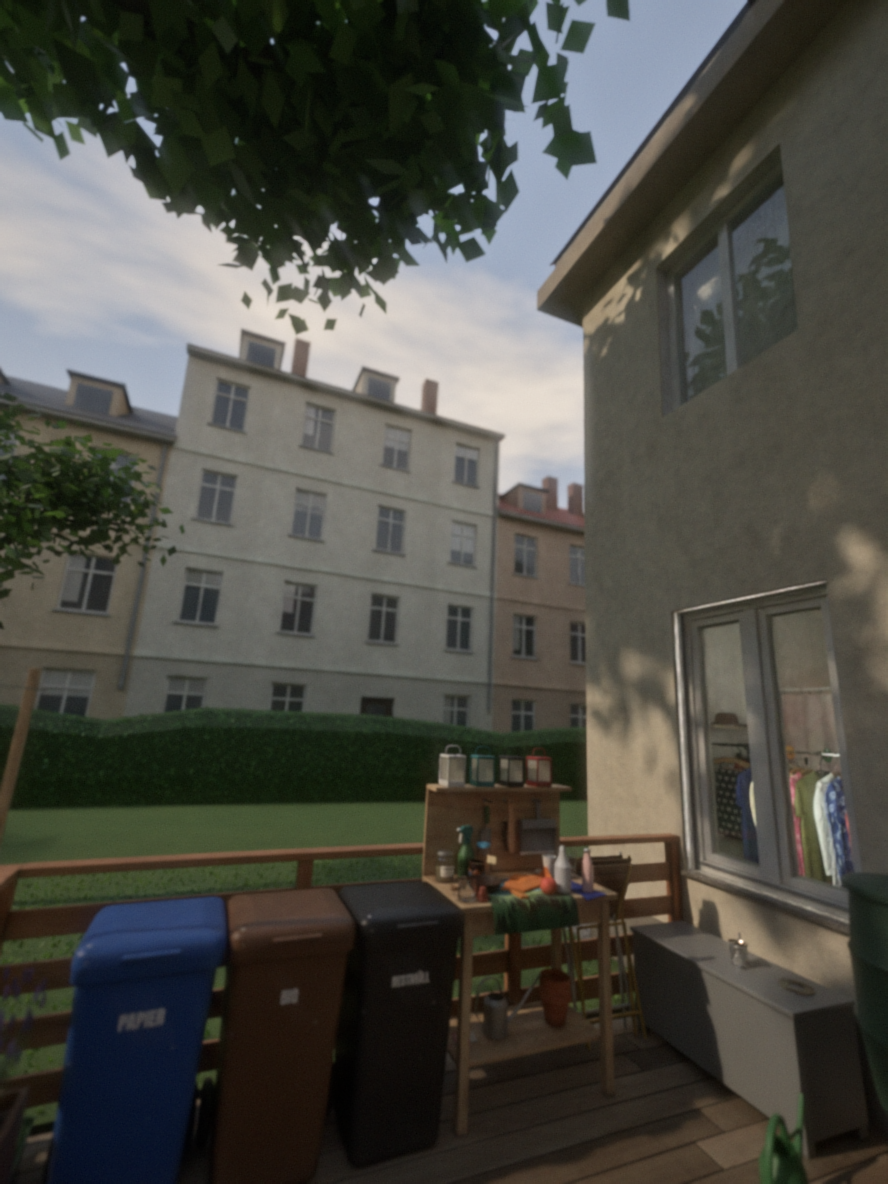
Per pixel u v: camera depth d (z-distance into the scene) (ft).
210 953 6.352
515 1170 6.920
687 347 15.112
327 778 34.447
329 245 16.854
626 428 15.440
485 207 14.705
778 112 12.150
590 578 16.037
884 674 8.699
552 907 8.400
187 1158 6.883
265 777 33.118
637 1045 9.728
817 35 11.533
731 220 13.553
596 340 17.449
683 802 12.016
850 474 9.594
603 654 15.034
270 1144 6.435
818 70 11.385
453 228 16.538
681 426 13.477
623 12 11.260
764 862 10.495
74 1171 5.728
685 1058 9.440
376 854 9.250
